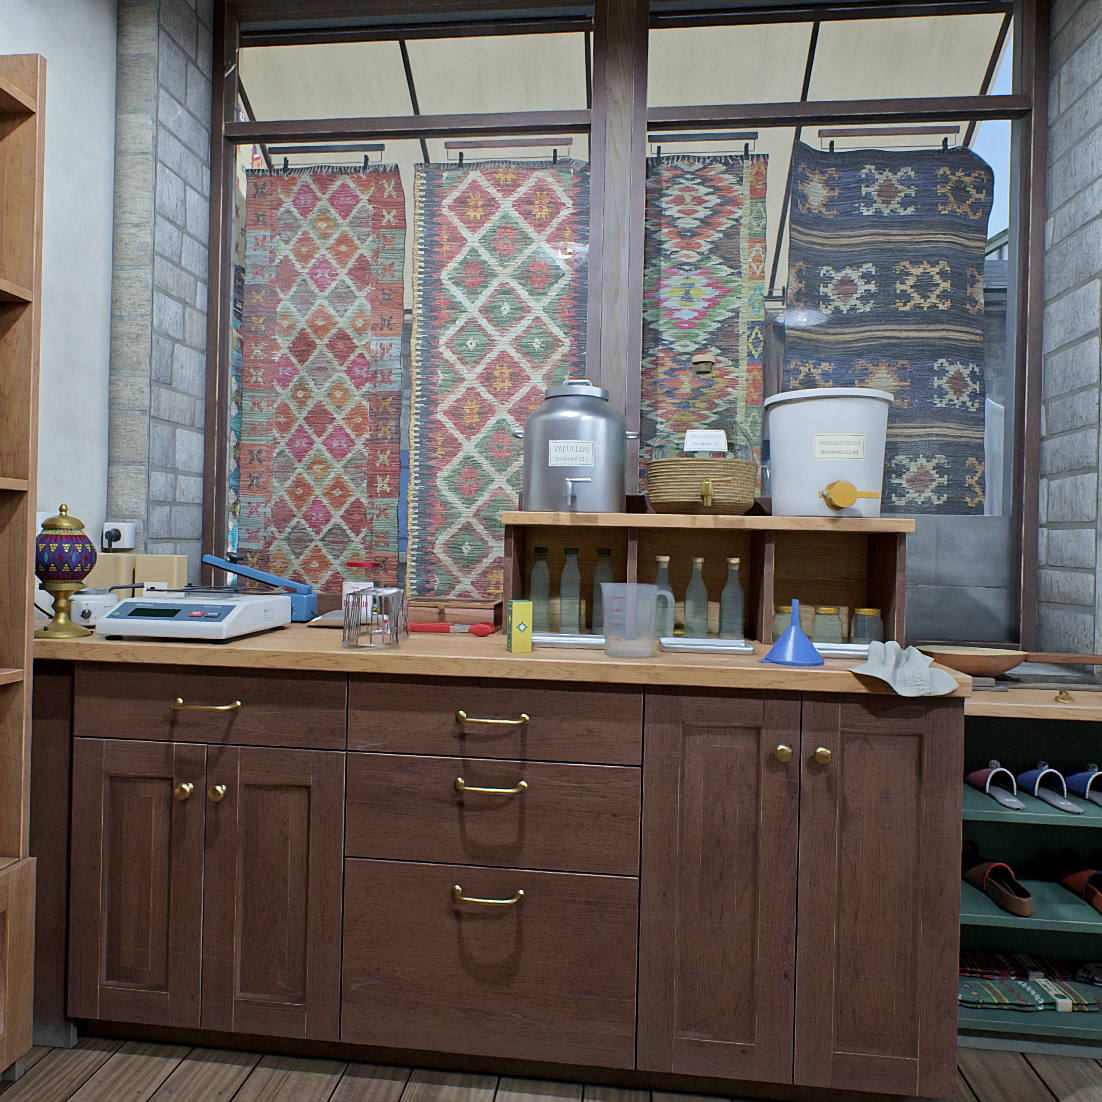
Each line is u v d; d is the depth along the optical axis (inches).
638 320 93.77
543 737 60.98
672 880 59.91
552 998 60.87
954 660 73.09
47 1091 60.84
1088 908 69.41
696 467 71.03
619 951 60.33
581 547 82.89
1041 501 88.40
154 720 64.39
